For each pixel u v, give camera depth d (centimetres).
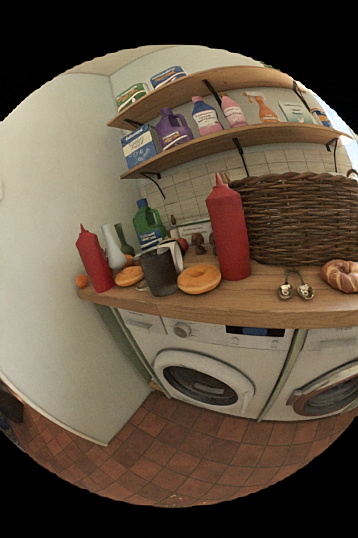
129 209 87.9
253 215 32.7
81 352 61.1
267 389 41.3
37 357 42.6
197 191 77.5
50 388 43.5
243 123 37.5
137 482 28.5
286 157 46.1
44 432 51.1
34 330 43.9
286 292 25.1
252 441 45.4
